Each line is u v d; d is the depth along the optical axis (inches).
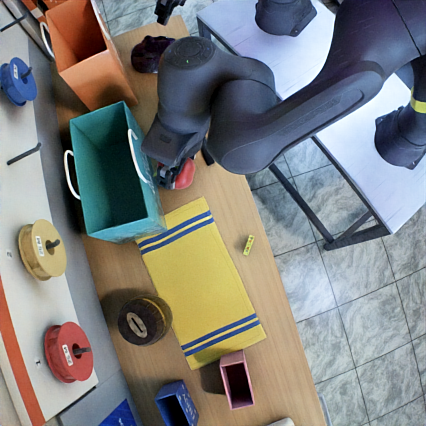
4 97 21.95
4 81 20.45
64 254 21.03
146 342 24.78
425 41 12.25
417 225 63.33
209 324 29.07
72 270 26.80
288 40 39.88
